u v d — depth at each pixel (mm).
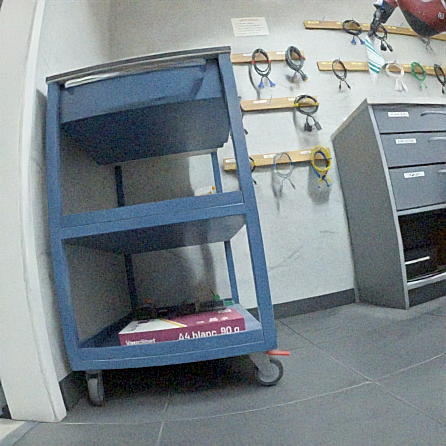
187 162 1864
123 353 779
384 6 1408
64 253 816
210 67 900
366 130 1480
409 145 1407
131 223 819
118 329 1262
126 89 882
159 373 1055
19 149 730
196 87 890
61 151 1039
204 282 1789
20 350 668
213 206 833
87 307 1090
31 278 706
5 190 713
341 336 1164
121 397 838
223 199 835
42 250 816
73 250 1052
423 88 2003
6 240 698
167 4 1998
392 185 1378
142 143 1136
